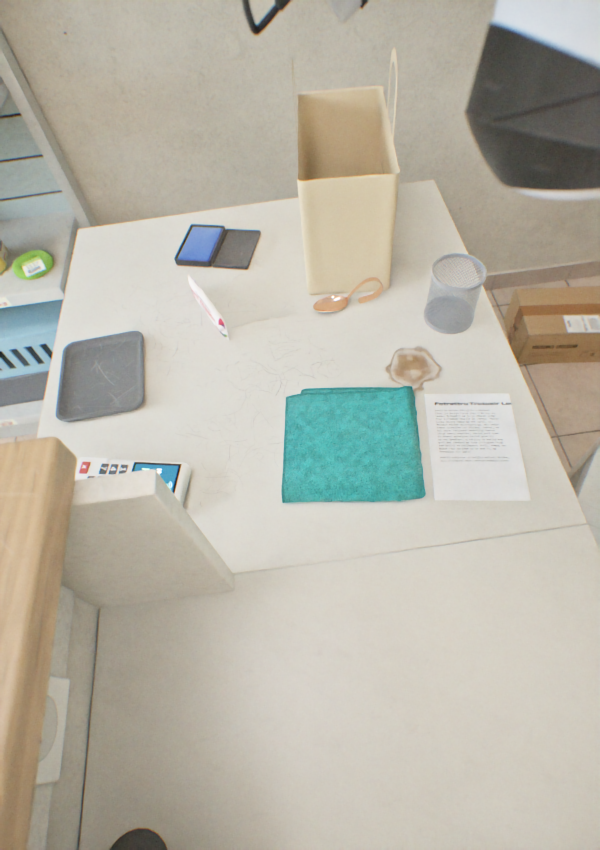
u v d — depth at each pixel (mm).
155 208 1454
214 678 560
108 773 519
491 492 651
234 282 898
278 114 1271
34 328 1378
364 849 471
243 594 607
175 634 588
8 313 1418
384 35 1150
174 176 1379
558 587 584
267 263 919
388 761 507
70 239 1337
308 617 588
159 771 517
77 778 508
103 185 1375
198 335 837
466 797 487
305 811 490
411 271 880
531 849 462
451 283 804
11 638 275
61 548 329
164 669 569
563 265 1826
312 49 1157
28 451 340
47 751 406
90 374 803
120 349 827
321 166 923
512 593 585
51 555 315
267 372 784
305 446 690
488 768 497
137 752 527
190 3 1058
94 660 582
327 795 496
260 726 532
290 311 850
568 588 583
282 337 820
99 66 1136
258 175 1406
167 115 1242
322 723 529
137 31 1089
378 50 1174
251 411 748
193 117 1253
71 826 485
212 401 763
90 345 834
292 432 707
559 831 468
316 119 850
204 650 577
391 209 722
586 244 1762
